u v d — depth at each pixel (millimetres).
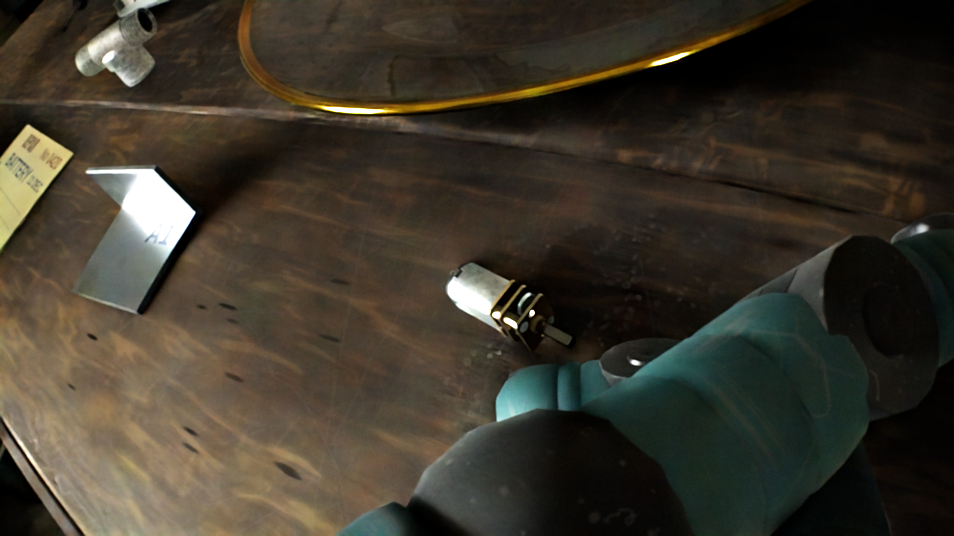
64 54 523
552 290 170
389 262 198
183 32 390
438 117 228
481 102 184
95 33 507
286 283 211
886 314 53
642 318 156
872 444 118
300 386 185
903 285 55
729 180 170
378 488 158
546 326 154
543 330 154
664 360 53
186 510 176
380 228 207
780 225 154
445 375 169
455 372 168
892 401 50
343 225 215
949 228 66
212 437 187
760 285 148
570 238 177
